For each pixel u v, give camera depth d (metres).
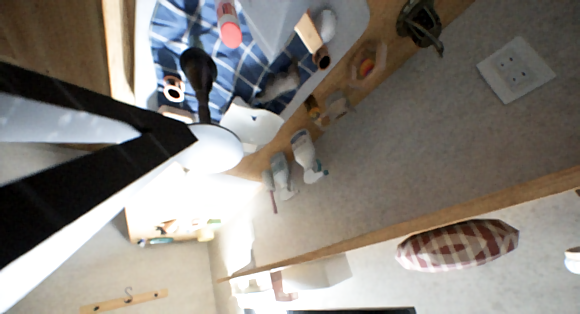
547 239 0.292
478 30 0.350
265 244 0.961
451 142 0.390
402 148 0.467
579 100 0.266
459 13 0.367
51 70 0.843
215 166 0.259
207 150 0.223
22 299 0.919
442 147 0.403
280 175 0.687
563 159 0.279
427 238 0.303
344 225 0.604
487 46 0.342
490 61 0.335
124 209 1.384
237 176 0.802
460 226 0.281
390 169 0.492
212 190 0.862
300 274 0.521
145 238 1.269
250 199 1.079
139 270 1.317
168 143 0.055
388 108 0.491
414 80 0.441
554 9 0.280
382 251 0.510
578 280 0.268
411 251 0.323
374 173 0.526
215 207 1.053
